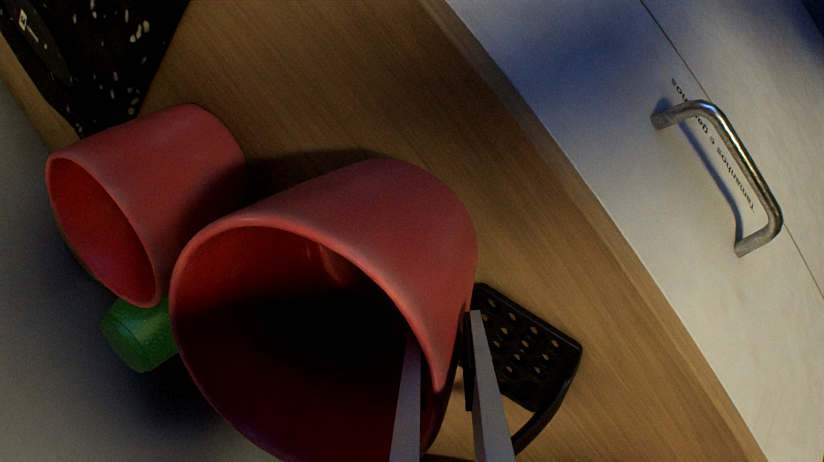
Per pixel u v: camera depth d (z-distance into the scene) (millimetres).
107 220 419
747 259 386
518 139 295
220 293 256
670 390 325
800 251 454
